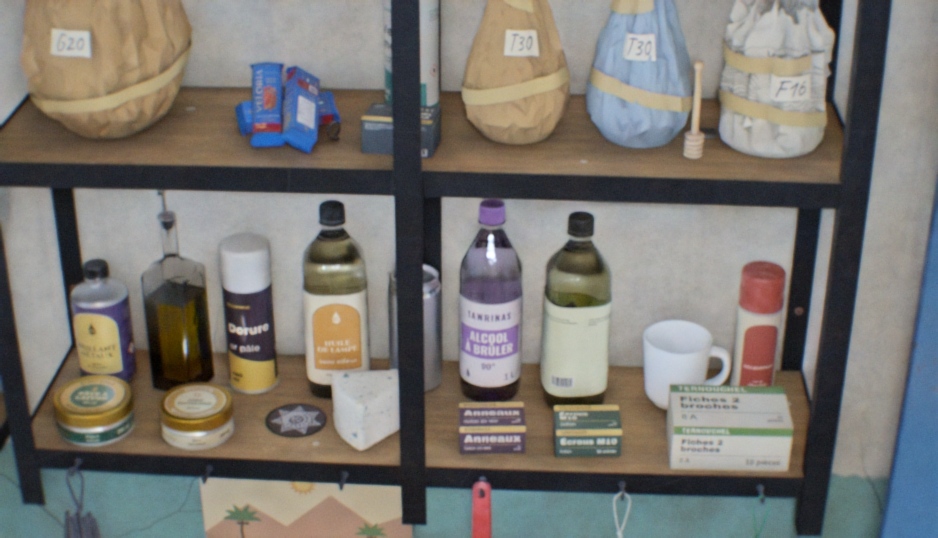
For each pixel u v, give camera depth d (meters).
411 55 1.562
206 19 1.831
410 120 1.596
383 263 1.972
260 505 2.160
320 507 2.155
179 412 1.831
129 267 1.995
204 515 2.174
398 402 1.859
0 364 1.764
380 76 1.854
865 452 2.067
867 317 1.971
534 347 2.017
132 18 1.627
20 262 2.001
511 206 1.925
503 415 1.835
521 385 1.972
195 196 1.942
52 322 2.041
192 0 1.821
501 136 1.694
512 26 1.644
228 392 1.872
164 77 1.672
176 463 1.819
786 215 1.910
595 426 1.814
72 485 2.166
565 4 1.800
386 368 2.007
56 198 1.948
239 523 2.177
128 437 1.855
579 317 1.848
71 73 1.634
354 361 1.913
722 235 1.928
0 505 2.192
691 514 2.129
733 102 1.668
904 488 1.718
